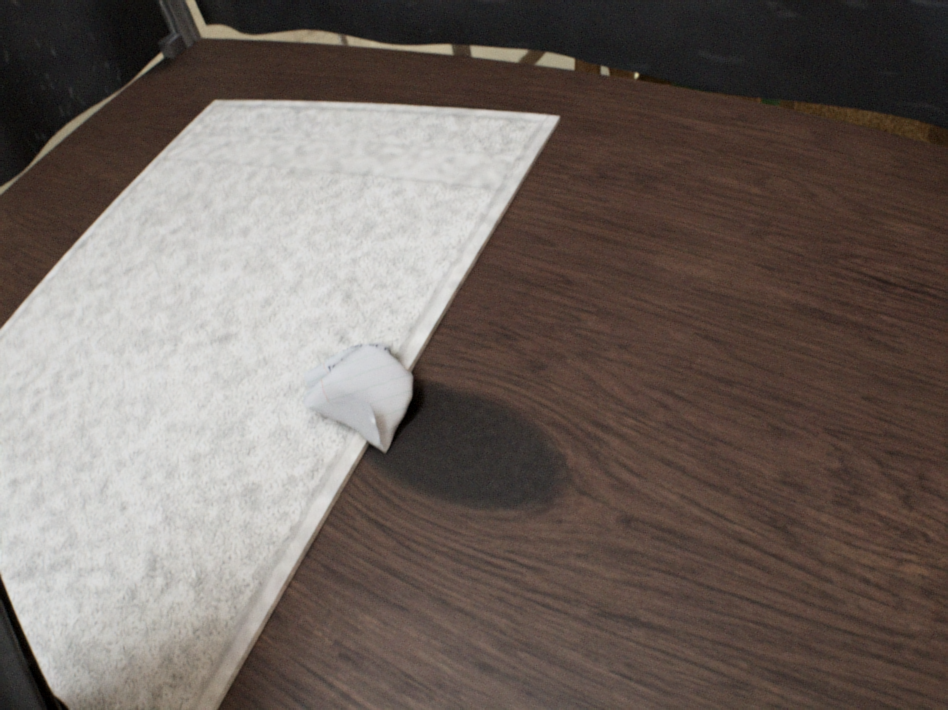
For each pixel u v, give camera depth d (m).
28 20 0.574
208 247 0.461
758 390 0.323
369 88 0.554
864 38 0.395
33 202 0.567
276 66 0.616
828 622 0.253
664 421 0.323
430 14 0.558
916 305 0.333
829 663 0.244
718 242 0.383
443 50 1.280
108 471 0.361
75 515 0.347
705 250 0.381
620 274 0.382
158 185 0.524
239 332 0.405
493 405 0.346
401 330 0.382
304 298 0.411
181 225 0.484
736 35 0.431
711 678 0.251
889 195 0.382
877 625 0.247
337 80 0.574
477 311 0.385
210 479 0.346
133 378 0.400
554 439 0.329
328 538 0.319
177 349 0.407
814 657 0.246
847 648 0.245
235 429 0.362
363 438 0.344
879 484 0.282
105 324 0.436
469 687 0.267
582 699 0.256
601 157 0.446
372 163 0.481
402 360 0.369
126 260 0.473
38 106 0.617
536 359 0.358
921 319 0.327
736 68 0.448
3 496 0.365
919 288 0.339
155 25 0.690
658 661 0.259
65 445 0.379
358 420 0.337
